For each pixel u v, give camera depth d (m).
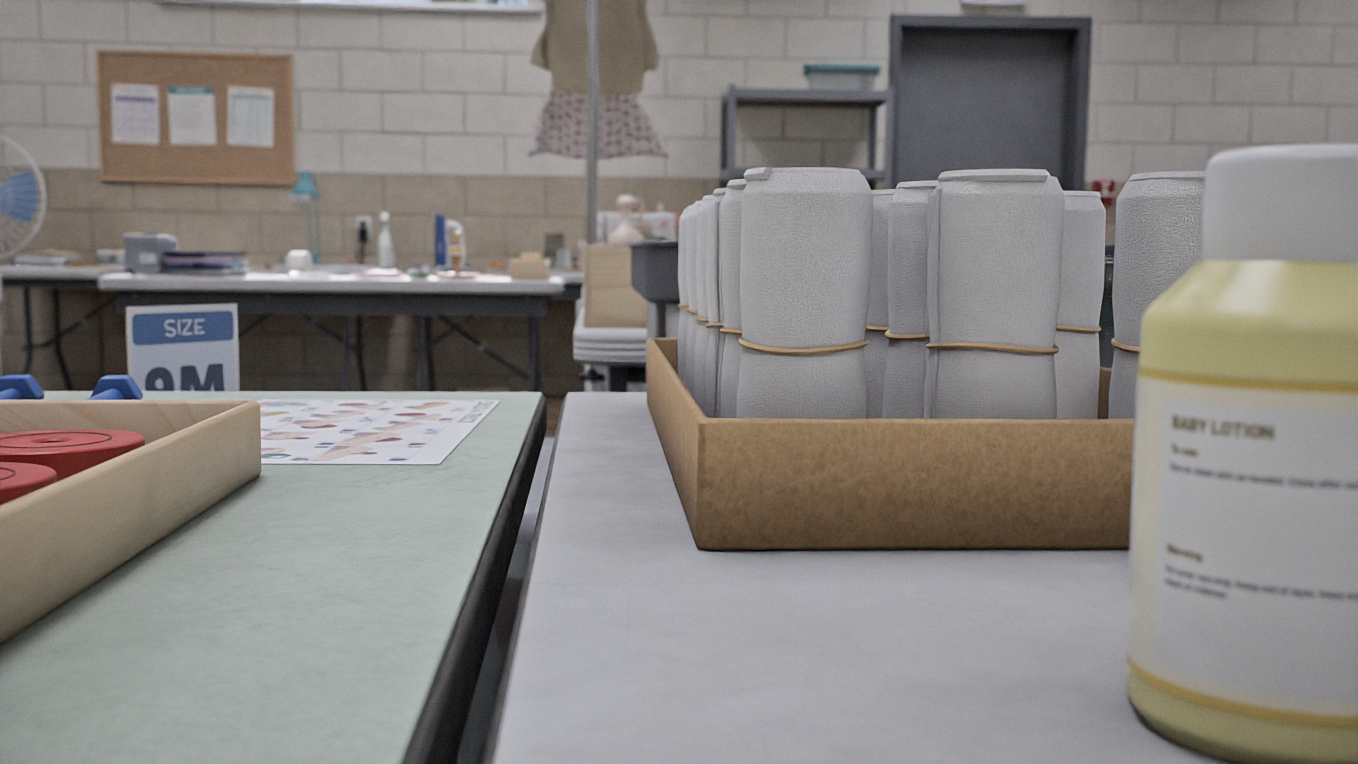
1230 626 0.229
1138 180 0.424
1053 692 0.270
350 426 0.665
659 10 6.658
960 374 0.416
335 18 6.561
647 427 0.676
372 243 6.675
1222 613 0.230
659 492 0.491
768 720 0.252
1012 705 0.262
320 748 0.236
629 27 2.954
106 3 6.486
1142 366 0.249
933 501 0.396
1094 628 0.317
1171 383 0.237
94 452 0.449
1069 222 0.533
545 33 2.961
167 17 6.509
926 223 0.470
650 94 6.695
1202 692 0.234
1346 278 0.224
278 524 0.428
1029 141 6.998
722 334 0.537
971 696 0.267
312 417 0.700
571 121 3.108
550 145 3.128
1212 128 6.898
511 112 6.658
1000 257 0.407
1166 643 0.240
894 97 6.763
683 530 0.424
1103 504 0.399
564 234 6.322
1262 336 0.223
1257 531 0.225
